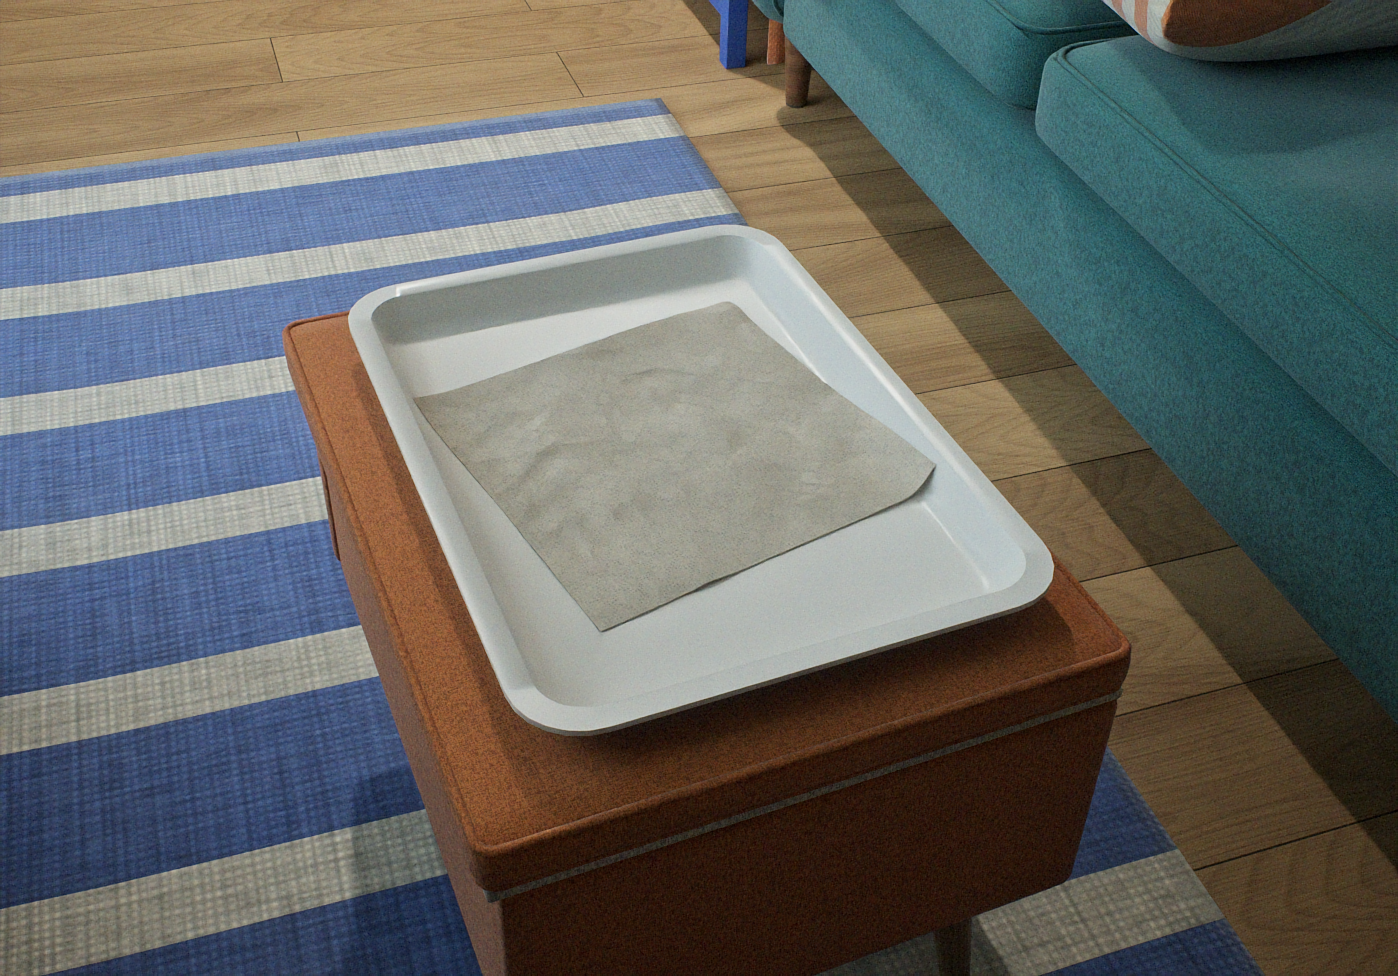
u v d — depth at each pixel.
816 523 0.939
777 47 2.247
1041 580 0.868
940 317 1.808
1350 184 1.174
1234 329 1.263
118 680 1.316
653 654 0.850
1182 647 1.399
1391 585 1.116
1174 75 1.330
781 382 1.053
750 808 0.812
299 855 1.184
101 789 1.226
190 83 2.215
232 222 1.907
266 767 1.249
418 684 0.835
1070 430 1.646
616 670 0.839
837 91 1.925
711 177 2.030
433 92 2.219
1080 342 1.472
